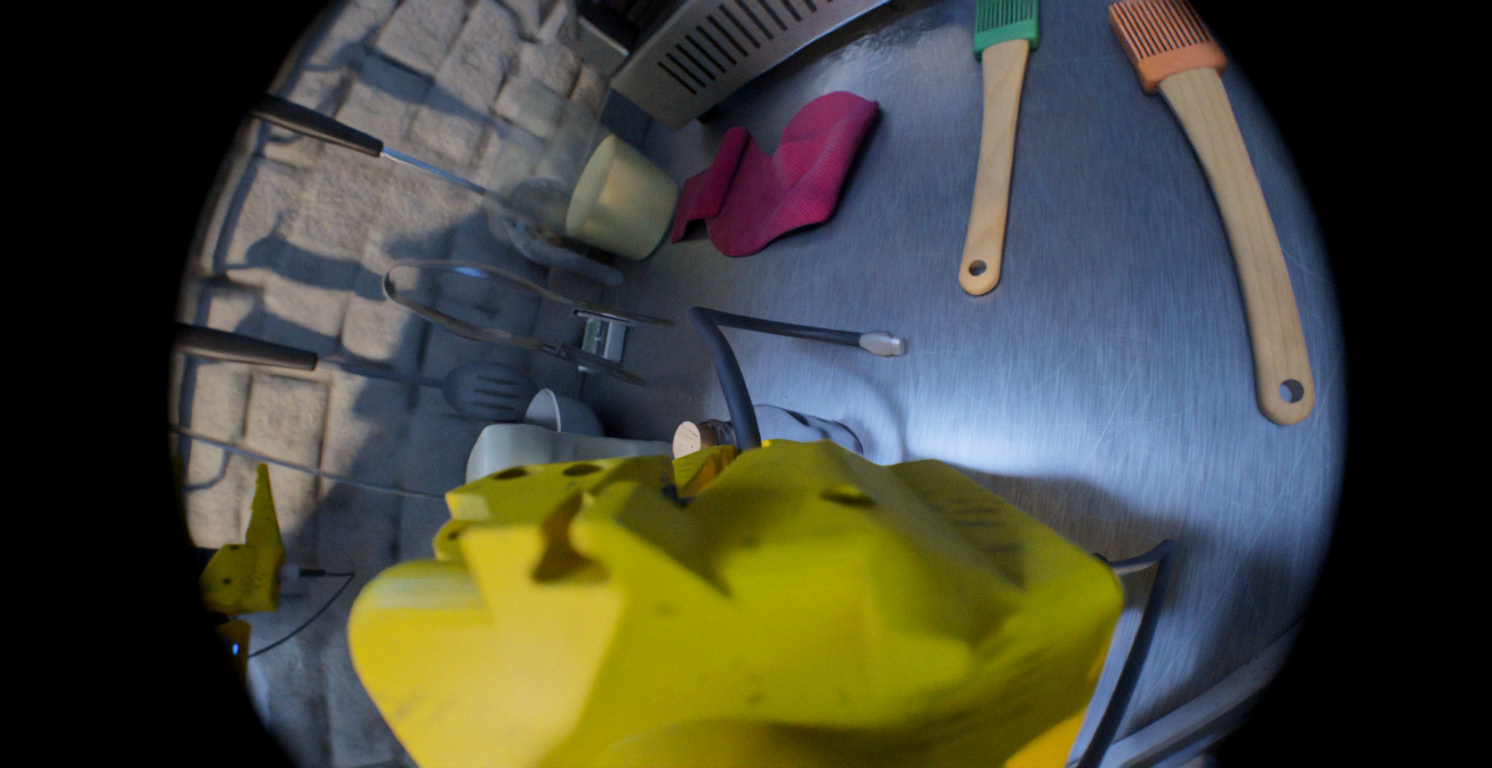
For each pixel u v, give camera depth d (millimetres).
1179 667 87
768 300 251
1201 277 100
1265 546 77
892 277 190
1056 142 139
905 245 187
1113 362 119
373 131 273
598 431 330
